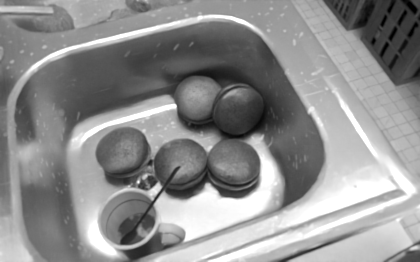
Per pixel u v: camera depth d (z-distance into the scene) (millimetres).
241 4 613
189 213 588
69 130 648
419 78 1598
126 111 685
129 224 572
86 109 658
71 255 523
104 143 609
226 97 607
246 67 649
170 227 490
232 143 609
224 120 622
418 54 1425
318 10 1855
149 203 527
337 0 1877
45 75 561
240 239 409
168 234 542
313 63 544
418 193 434
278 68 556
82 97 635
